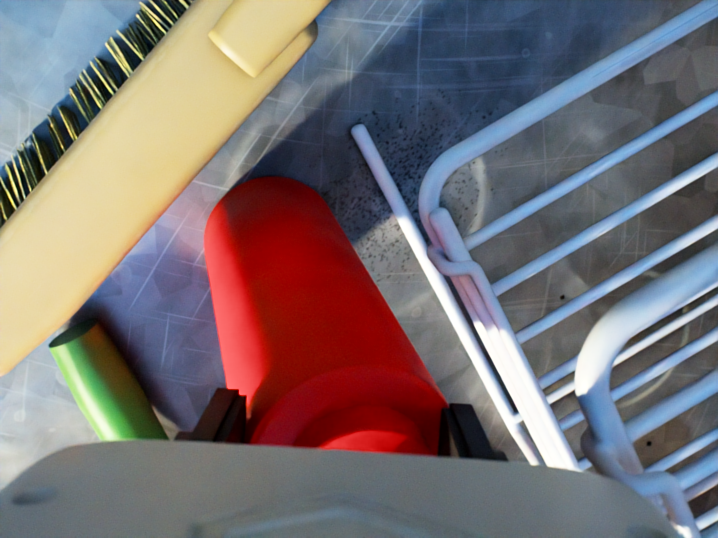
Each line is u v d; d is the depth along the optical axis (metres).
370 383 0.200
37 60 0.303
